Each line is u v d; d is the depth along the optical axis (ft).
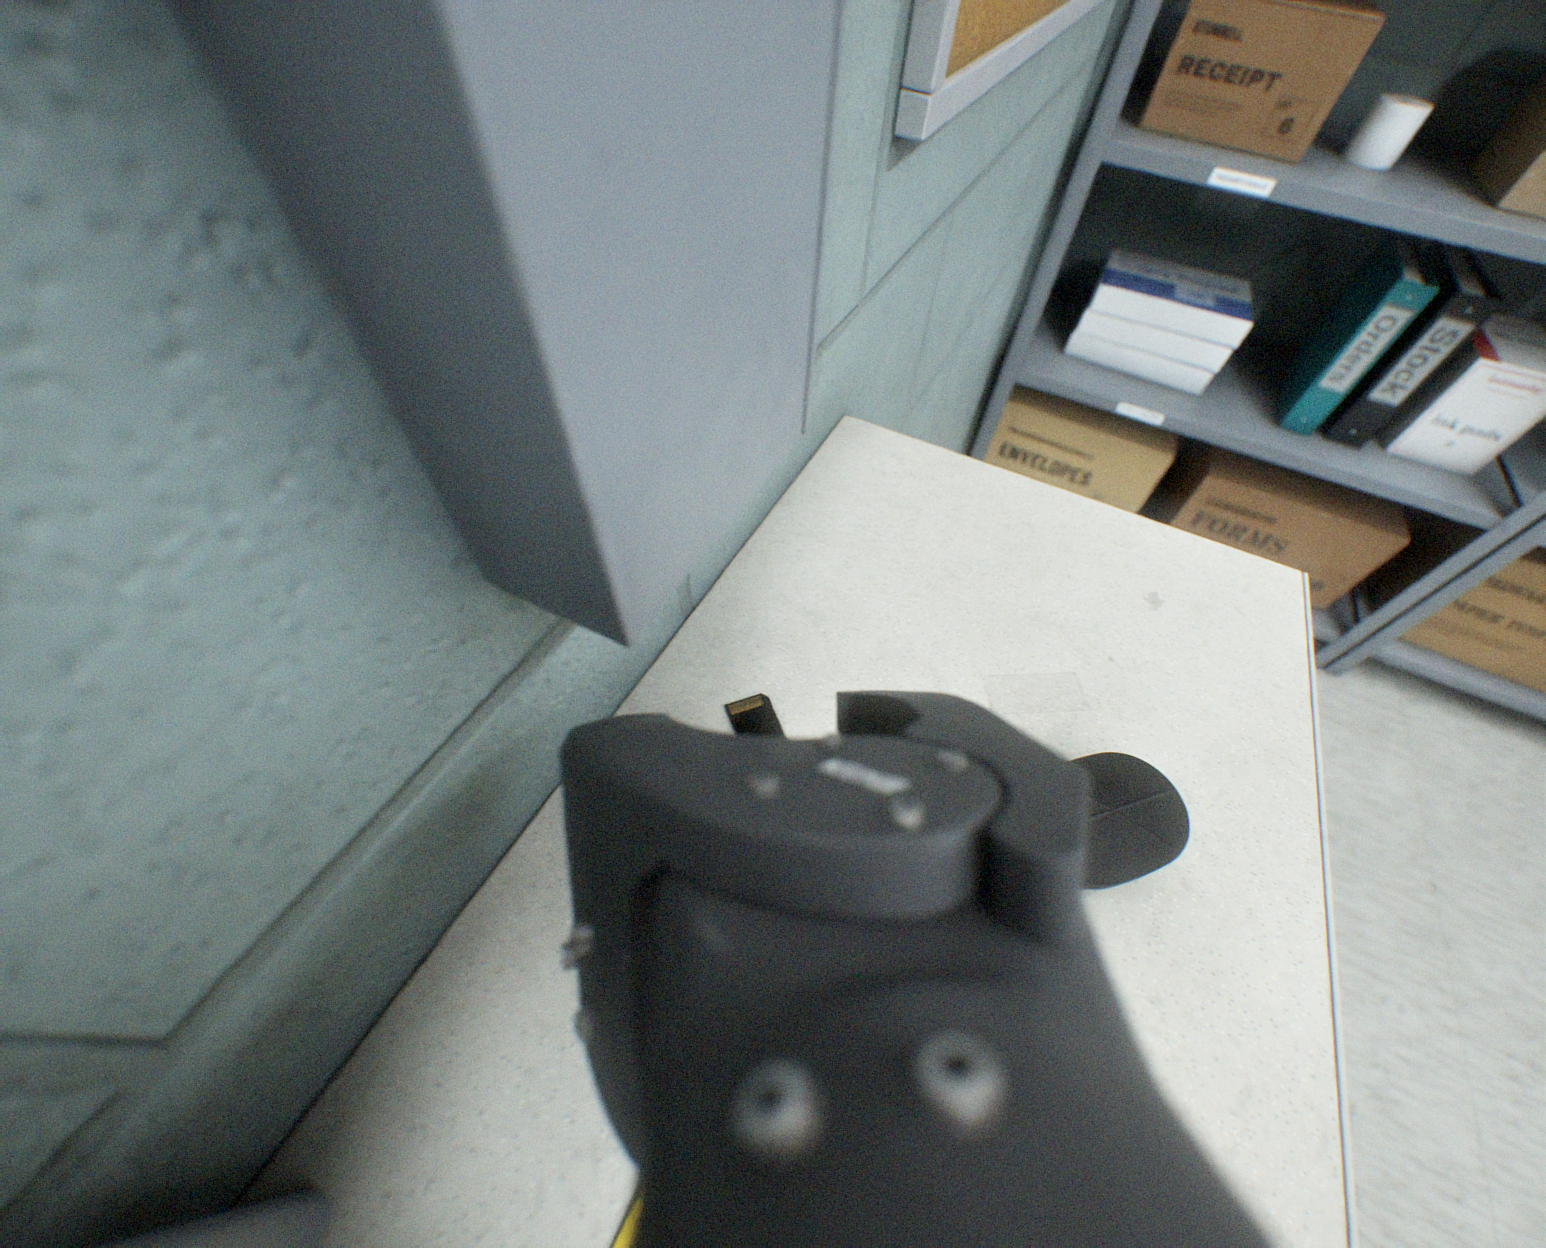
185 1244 0.406
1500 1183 3.033
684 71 0.305
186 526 0.311
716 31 0.314
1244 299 4.030
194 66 0.251
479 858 0.689
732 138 0.361
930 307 1.726
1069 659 0.979
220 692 0.358
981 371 3.827
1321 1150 0.624
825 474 1.209
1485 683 4.480
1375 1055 3.324
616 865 0.337
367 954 0.575
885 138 0.947
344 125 0.243
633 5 0.262
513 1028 0.631
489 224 0.248
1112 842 0.711
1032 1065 0.174
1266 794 0.862
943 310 1.917
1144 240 4.649
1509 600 4.141
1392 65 3.562
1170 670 0.982
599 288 0.310
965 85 1.033
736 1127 0.176
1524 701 4.409
